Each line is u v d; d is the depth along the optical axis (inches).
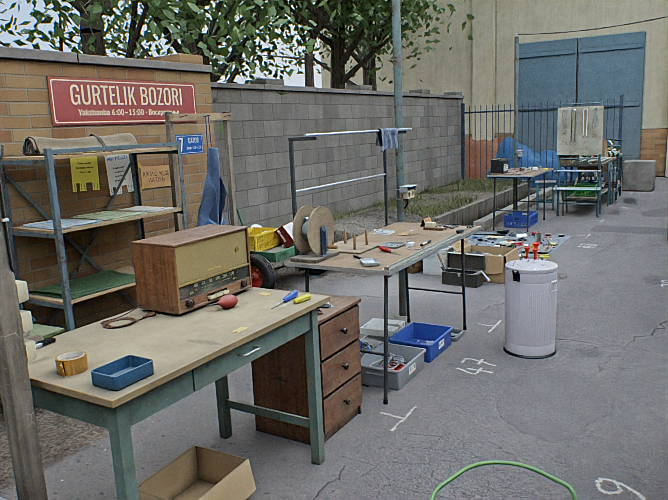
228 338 85.64
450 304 201.39
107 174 168.23
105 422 71.63
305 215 136.91
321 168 345.23
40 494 73.94
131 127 174.21
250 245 223.46
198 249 99.29
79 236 161.95
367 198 393.90
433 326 167.13
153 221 183.37
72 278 159.61
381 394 136.36
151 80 179.28
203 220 183.73
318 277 245.98
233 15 262.23
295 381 114.91
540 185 396.11
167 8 245.73
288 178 318.86
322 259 134.47
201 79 196.68
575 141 355.71
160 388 75.69
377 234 164.22
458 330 173.23
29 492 72.67
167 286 96.24
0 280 68.11
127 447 71.29
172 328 91.10
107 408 70.28
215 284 103.73
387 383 130.79
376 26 427.41
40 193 151.65
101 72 164.49
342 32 451.82
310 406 107.32
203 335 87.36
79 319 163.53
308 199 336.00
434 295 212.69
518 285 151.16
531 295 150.02
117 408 69.71
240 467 97.51
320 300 102.55
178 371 75.39
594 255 262.60
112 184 169.86
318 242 135.09
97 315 168.36
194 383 80.64
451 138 513.57
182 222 193.56
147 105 178.18
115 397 67.84
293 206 138.04
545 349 152.83
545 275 149.06
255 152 294.50
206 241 100.77
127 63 170.12
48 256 154.60
